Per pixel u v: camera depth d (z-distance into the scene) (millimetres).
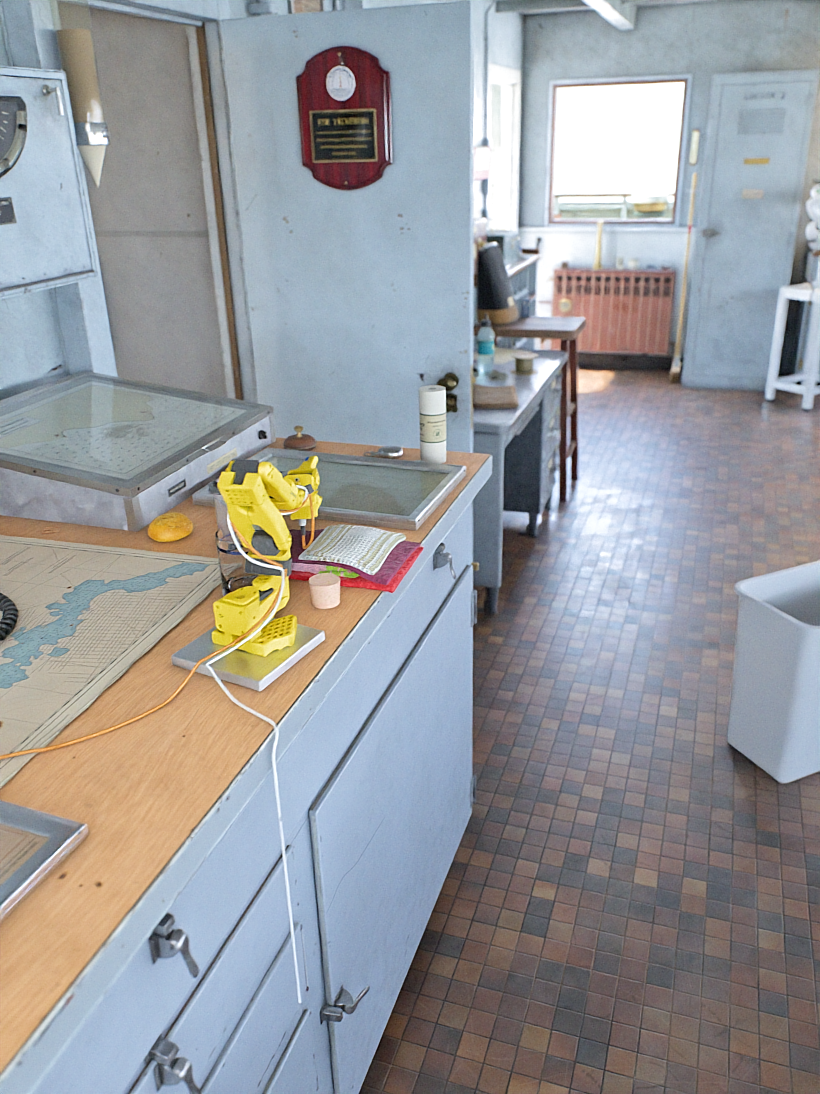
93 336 2195
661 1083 1693
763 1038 1771
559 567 3732
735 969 1919
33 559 1482
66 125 1888
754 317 5991
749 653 2453
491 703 2846
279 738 1056
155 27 2812
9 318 2038
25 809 900
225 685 1130
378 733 1485
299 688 1119
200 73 2751
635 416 5700
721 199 5774
